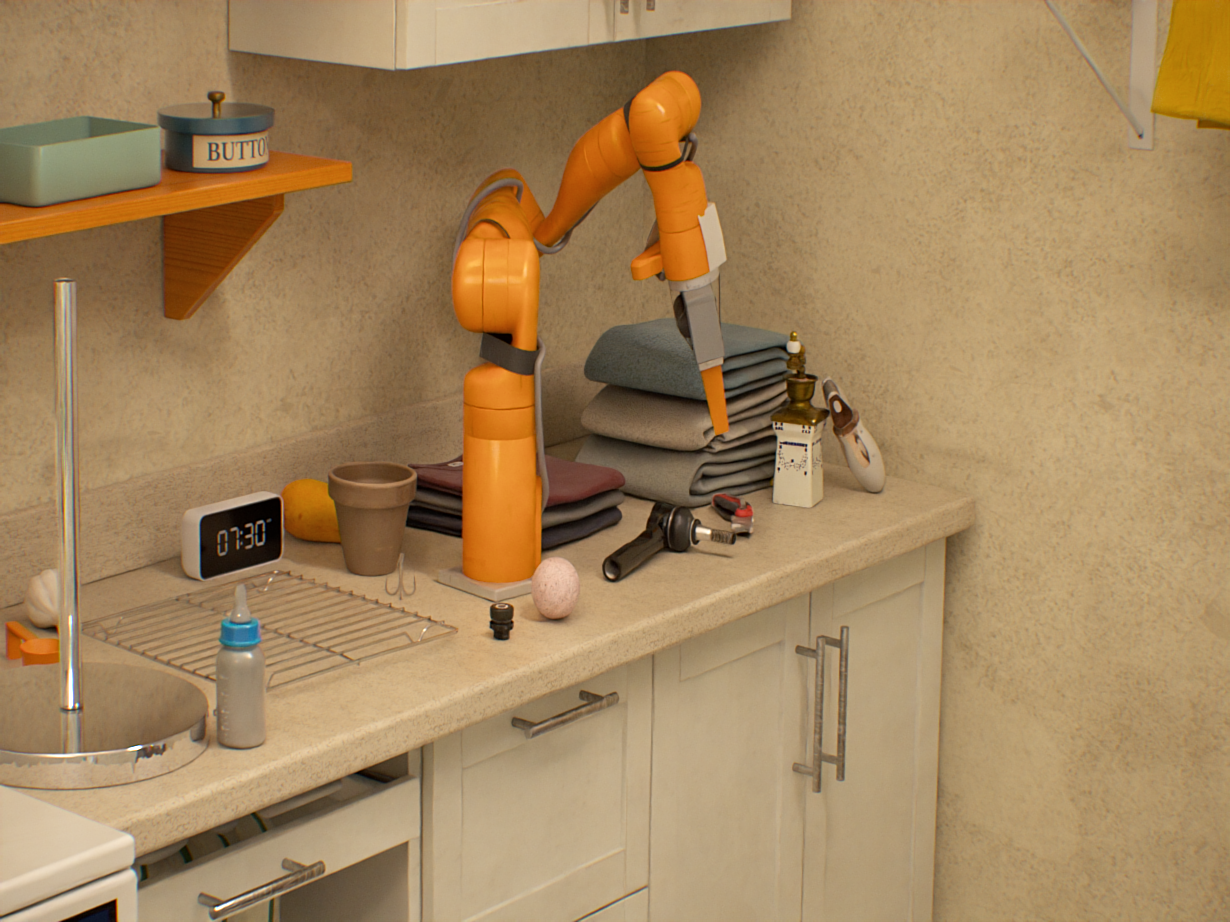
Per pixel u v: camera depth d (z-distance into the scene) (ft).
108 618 11.624
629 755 12.196
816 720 13.058
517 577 12.208
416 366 13.799
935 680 14.090
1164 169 13.183
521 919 11.743
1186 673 13.413
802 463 13.566
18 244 11.788
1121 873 13.749
